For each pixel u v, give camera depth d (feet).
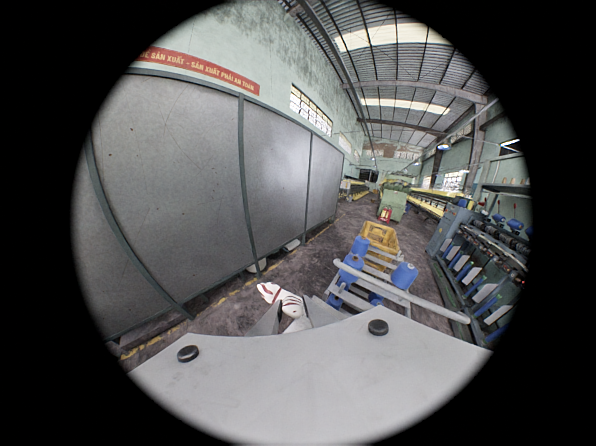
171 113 1.020
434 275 3.889
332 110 20.771
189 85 0.982
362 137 48.079
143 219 1.194
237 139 2.204
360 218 12.063
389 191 11.445
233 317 2.673
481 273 2.201
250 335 0.167
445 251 4.147
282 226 4.643
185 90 0.985
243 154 2.431
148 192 1.182
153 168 1.145
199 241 2.226
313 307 0.275
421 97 13.008
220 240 2.683
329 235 8.072
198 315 2.412
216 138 1.845
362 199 25.527
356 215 13.008
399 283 1.768
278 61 8.097
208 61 4.070
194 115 1.329
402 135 34.015
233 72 6.000
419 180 39.523
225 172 2.291
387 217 10.968
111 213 0.703
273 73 8.645
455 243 3.849
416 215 16.127
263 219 3.723
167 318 1.802
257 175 3.015
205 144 1.727
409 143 37.252
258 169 2.971
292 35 6.711
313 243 7.008
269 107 2.395
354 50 9.245
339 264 1.185
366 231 5.843
